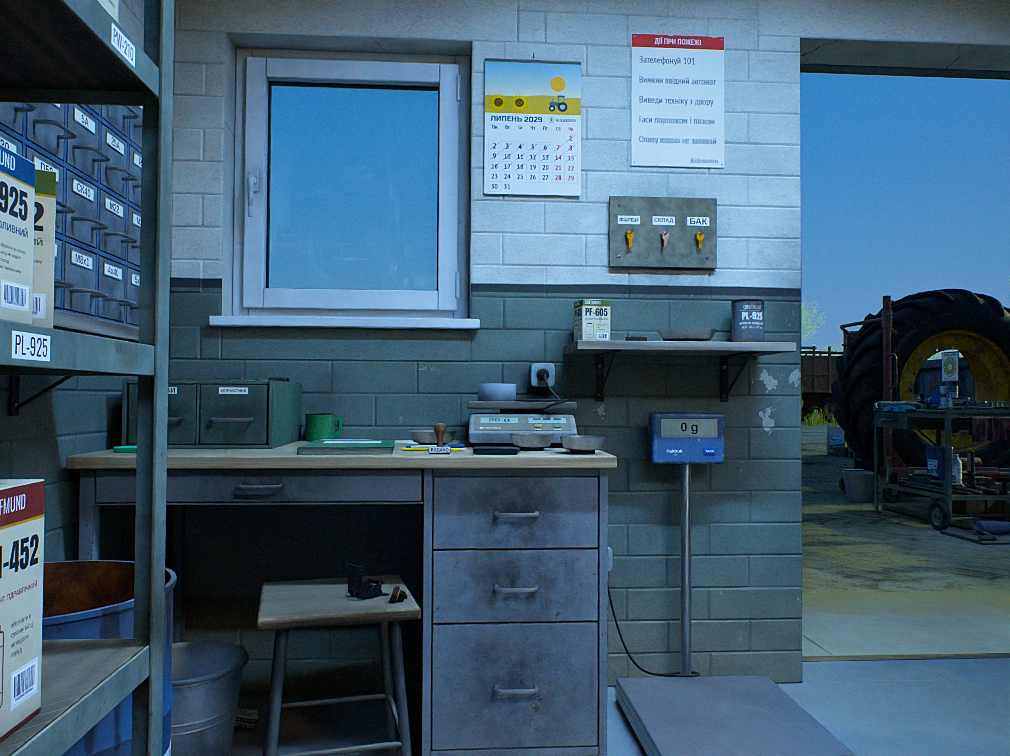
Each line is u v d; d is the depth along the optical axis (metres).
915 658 2.667
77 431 1.761
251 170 2.421
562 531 1.761
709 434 2.303
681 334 2.198
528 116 2.403
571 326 2.407
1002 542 4.783
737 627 2.418
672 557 2.411
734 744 1.816
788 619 2.433
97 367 0.766
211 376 2.329
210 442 1.903
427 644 1.734
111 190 1.418
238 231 2.445
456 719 1.735
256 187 2.421
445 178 2.472
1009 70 2.721
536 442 1.870
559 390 2.398
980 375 7.393
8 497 0.654
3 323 0.606
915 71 2.724
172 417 1.897
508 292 2.396
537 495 1.759
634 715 2.009
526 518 1.756
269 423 1.917
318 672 2.328
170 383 1.899
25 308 0.685
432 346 2.374
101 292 1.302
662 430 2.295
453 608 1.740
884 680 2.458
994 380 7.087
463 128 2.502
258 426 1.914
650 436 2.320
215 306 2.335
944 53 2.590
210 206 2.340
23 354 0.633
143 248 0.943
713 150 2.444
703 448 2.302
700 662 2.410
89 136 1.325
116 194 1.432
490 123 2.394
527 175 2.398
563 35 2.427
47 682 0.783
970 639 2.885
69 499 1.726
